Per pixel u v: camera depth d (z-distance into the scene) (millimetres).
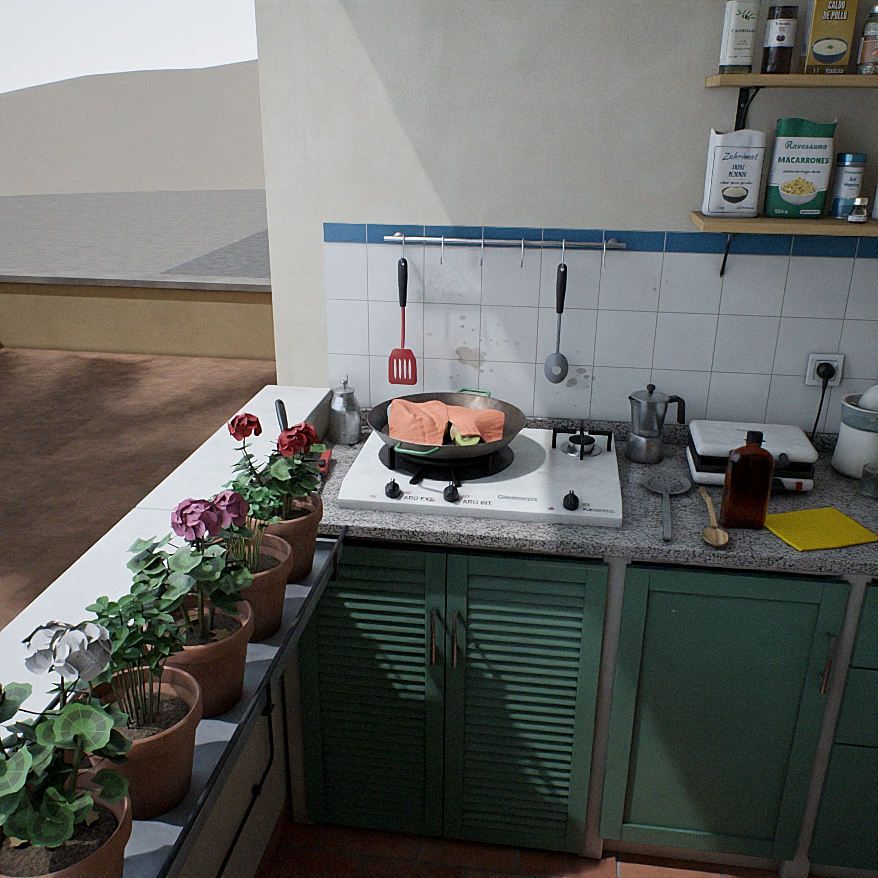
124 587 1419
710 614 1858
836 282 2125
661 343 2239
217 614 1368
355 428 2285
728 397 2265
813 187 1953
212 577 1198
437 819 2159
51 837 849
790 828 2018
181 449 4671
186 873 1606
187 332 6305
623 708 1965
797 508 1952
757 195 1971
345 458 2204
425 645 1980
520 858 2157
